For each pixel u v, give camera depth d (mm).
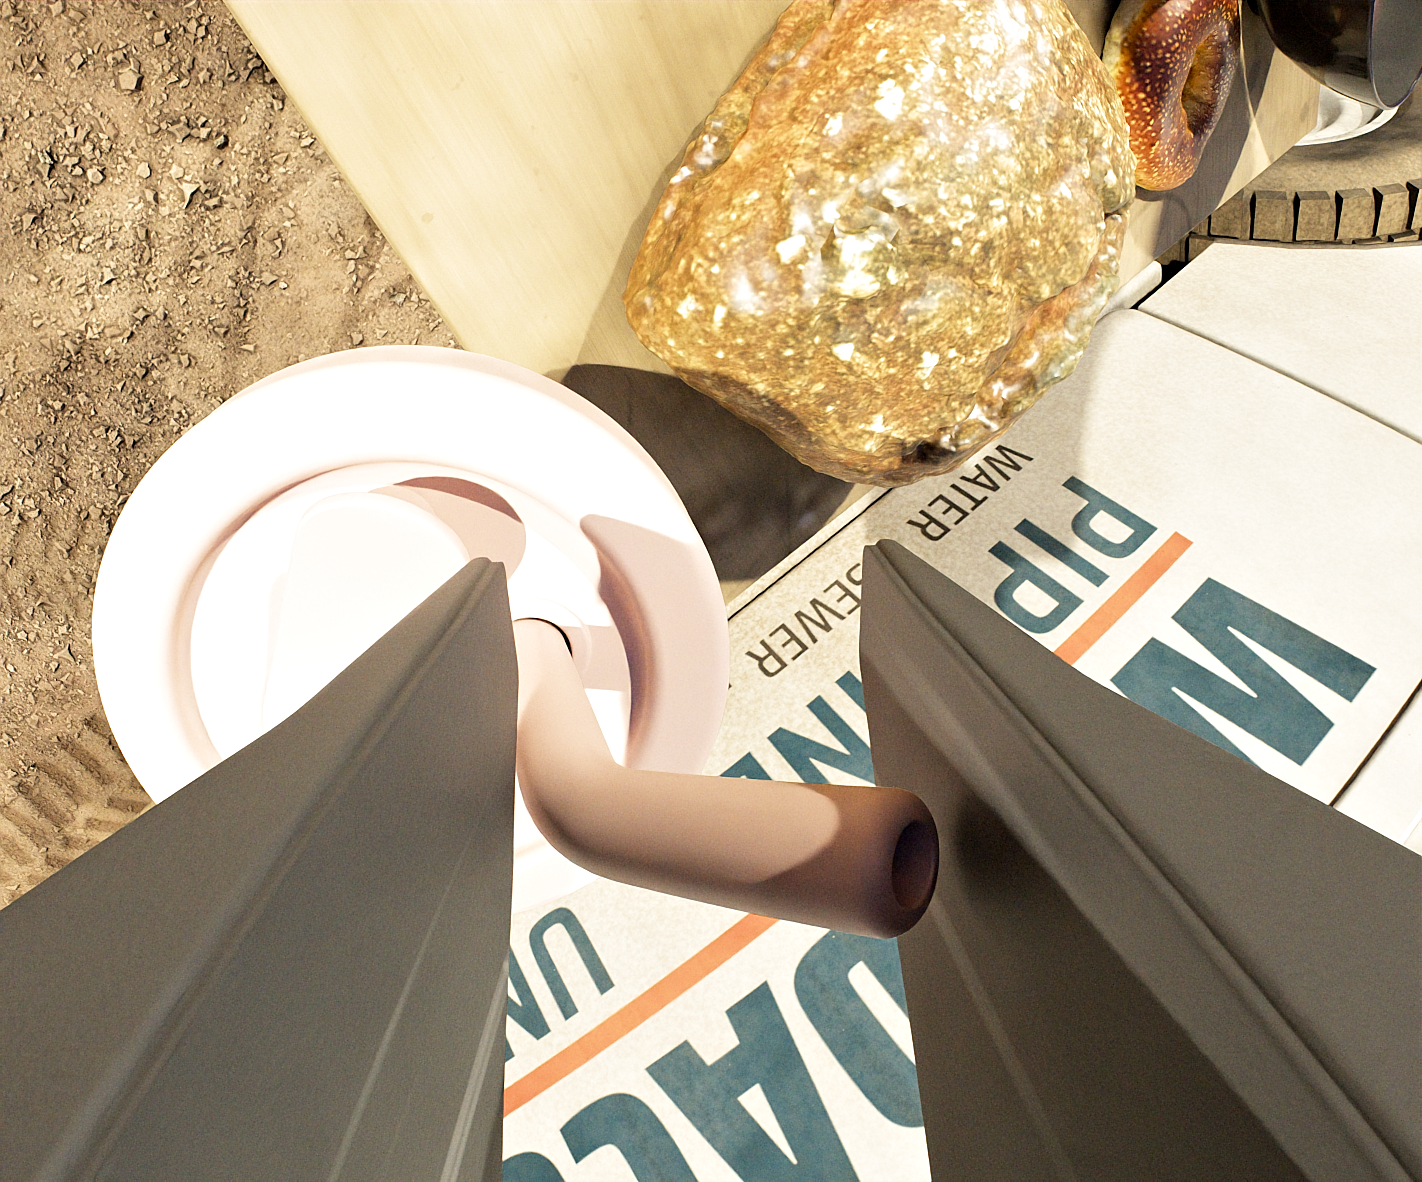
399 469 85
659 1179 417
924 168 166
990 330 189
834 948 475
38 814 987
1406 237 730
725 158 195
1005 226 174
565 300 217
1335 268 655
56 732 946
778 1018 459
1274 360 621
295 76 148
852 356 192
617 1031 488
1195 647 500
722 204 184
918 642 53
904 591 56
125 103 635
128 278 733
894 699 59
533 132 185
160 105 656
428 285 194
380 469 84
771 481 301
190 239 750
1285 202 753
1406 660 427
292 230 808
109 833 1078
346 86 155
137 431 826
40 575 835
